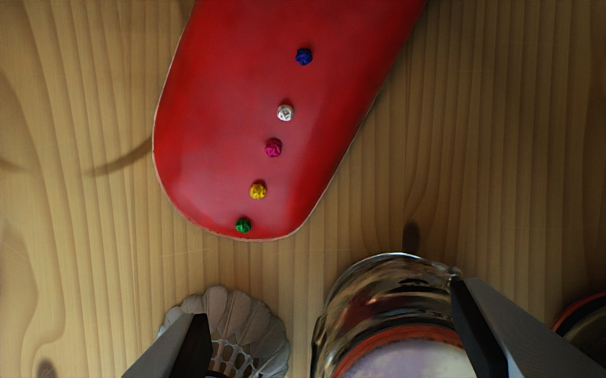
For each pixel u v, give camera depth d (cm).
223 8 36.7
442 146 40.2
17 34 41.6
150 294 44.6
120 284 44.7
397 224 41.6
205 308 43.0
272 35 36.5
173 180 41.1
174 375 11.2
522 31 38.2
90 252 44.4
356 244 42.2
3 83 42.5
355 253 42.3
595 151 39.2
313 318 43.7
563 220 40.3
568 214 40.2
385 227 41.7
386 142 40.5
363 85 37.1
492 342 10.3
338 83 36.9
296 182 39.5
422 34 38.9
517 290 41.7
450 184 40.7
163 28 40.5
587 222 40.2
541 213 40.4
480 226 41.0
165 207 43.1
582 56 38.1
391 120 40.2
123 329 45.4
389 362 31.2
